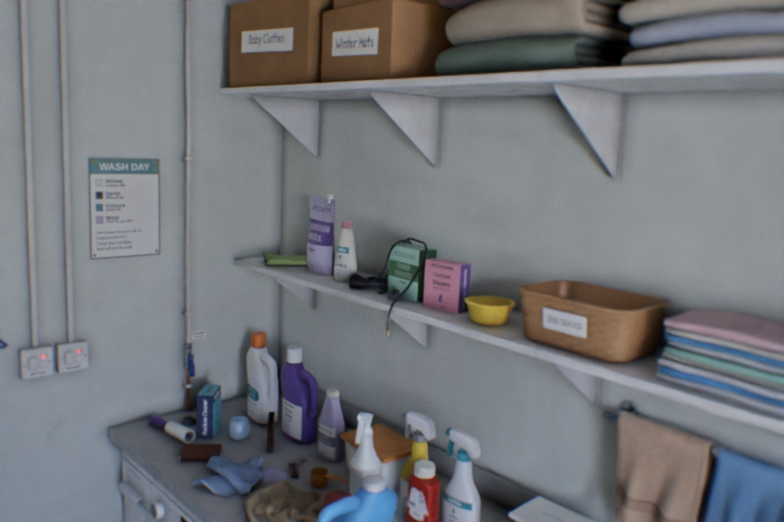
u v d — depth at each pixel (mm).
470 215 1908
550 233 1720
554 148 1695
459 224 1940
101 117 2126
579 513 1711
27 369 2061
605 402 1640
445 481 2000
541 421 1780
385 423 2213
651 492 1471
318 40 1951
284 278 2157
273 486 1867
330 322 2413
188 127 2279
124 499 2287
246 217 2501
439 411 2050
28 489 2141
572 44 1350
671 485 1426
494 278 1861
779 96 1319
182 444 2164
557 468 1754
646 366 1384
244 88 2147
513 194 1795
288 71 2002
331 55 1878
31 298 2054
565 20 1332
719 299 1428
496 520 1804
